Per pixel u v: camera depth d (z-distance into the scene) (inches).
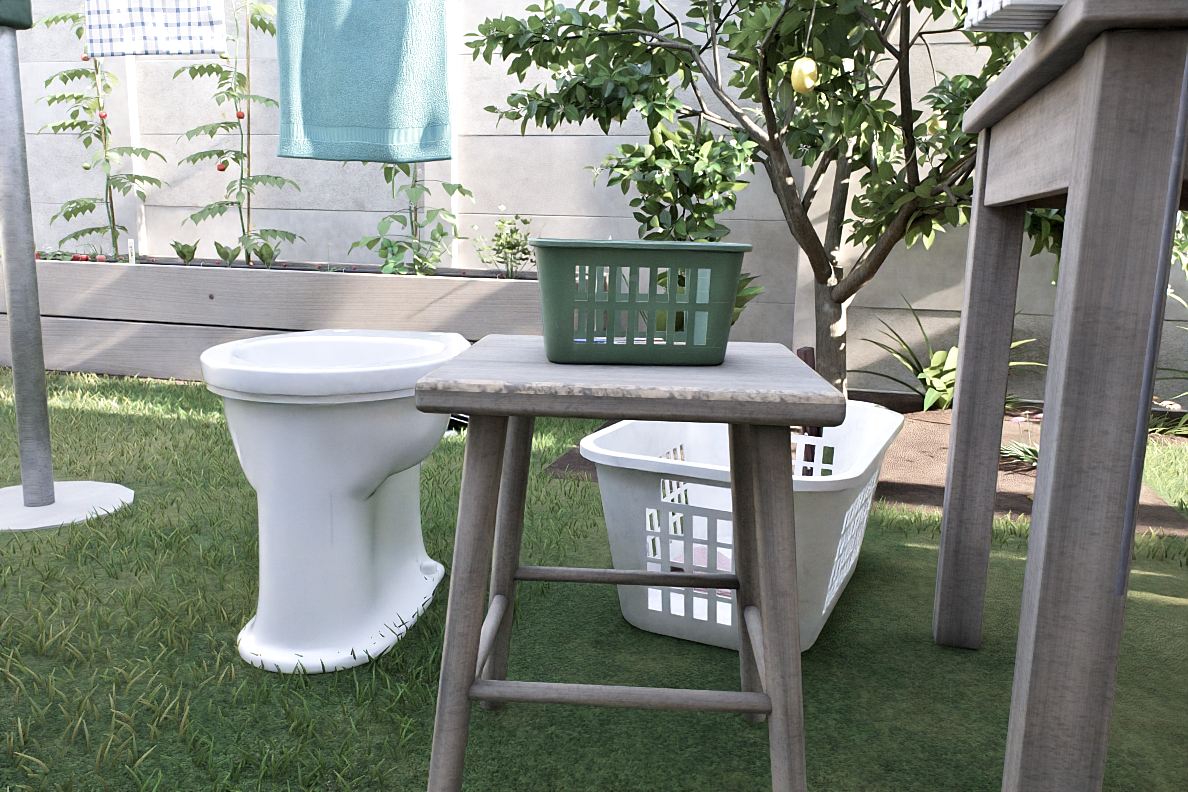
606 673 48.32
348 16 91.51
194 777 38.47
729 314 33.29
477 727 42.80
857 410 66.17
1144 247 25.79
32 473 72.28
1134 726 44.55
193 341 130.48
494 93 146.85
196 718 43.00
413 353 57.35
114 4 97.82
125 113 162.17
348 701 44.84
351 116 93.13
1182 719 45.35
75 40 164.30
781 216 138.97
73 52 164.80
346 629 48.45
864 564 65.43
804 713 44.84
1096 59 25.85
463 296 119.19
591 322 32.67
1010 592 60.99
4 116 67.61
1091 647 27.89
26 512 71.37
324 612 47.82
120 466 86.02
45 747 40.40
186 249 136.11
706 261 32.41
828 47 90.73
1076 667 28.10
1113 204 25.81
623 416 28.92
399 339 57.77
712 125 139.27
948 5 91.11
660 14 138.54
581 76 109.36
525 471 41.18
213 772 38.08
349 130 93.50
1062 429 27.09
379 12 90.89
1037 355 133.29
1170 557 68.71
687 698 31.34
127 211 165.35
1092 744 28.35
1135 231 25.78
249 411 46.26
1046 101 33.99
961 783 39.47
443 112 91.29
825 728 43.53
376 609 51.16
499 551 42.08
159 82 161.37
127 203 165.08
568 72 109.17
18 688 43.87
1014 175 39.61
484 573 31.34
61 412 108.90
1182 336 128.28
